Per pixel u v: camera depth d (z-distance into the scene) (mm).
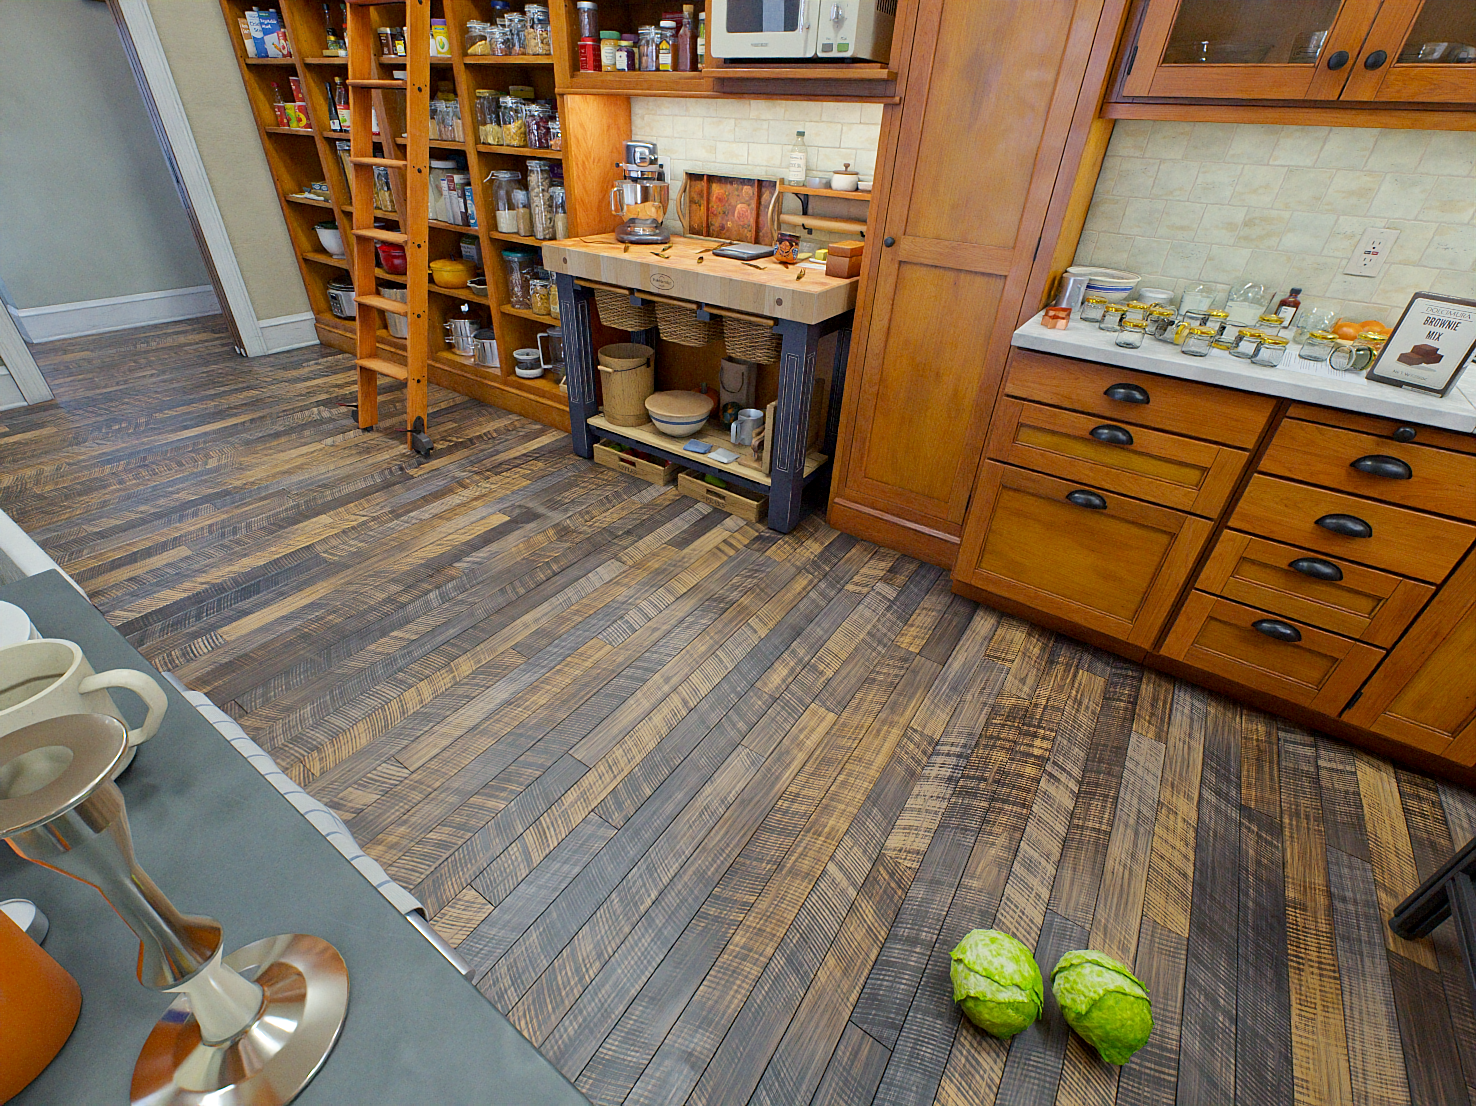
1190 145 1811
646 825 1471
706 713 1756
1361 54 1369
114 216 4200
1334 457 1448
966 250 1905
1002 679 1911
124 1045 348
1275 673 1708
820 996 1196
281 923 402
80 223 4085
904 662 1955
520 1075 344
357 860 560
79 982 371
